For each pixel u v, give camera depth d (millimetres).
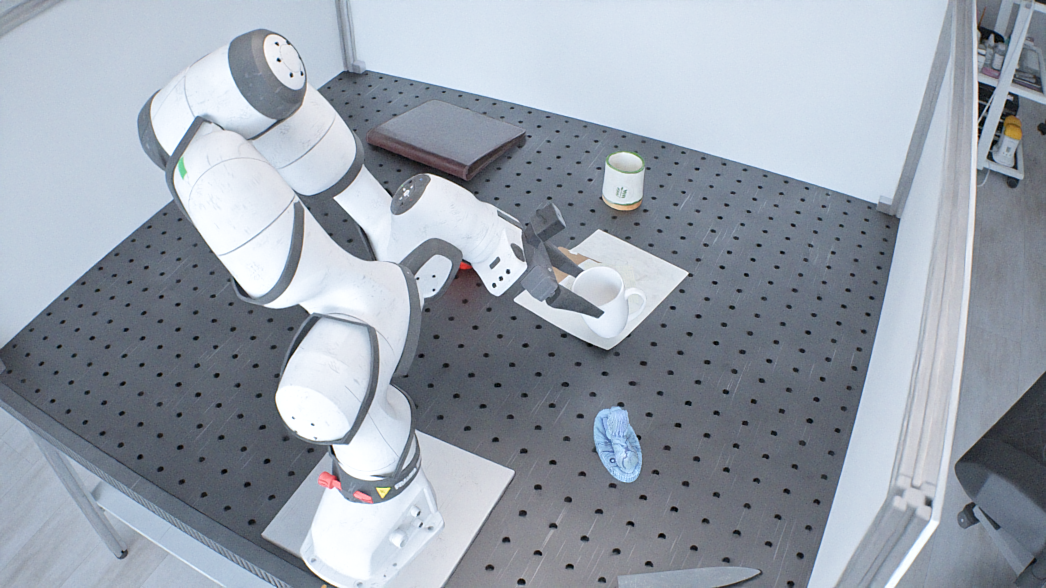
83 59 1417
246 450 1295
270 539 1151
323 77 2152
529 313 1514
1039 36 3580
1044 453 1197
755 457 1276
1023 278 2694
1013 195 3080
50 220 1472
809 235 1688
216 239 831
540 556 1152
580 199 1770
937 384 599
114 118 1546
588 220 1717
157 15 1552
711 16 1684
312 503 1199
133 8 1485
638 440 1319
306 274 866
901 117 1620
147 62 1575
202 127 833
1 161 1316
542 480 1249
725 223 1714
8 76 1267
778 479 1244
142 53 1553
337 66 2191
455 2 1953
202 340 1460
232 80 815
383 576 1105
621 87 1904
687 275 1599
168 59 1627
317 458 1274
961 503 2017
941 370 603
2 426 2188
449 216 1113
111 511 1737
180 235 1688
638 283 1574
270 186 835
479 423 1329
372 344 908
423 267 1124
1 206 1347
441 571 1121
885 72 1575
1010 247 2824
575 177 1831
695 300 1541
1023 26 2641
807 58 1642
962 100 943
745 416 1337
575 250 1638
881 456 861
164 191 1753
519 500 1222
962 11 1177
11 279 1420
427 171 1849
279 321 1498
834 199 1785
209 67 824
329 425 876
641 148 1921
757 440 1301
